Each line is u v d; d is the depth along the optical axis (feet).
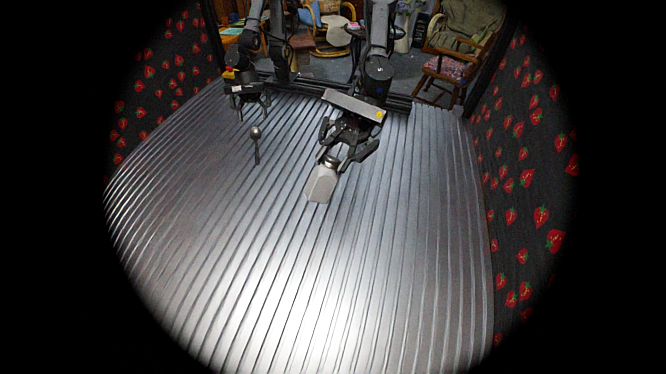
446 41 7.336
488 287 1.537
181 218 1.803
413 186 2.149
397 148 2.491
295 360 1.219
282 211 1.951
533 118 1.544
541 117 1.441
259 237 1.745
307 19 8.263
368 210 1.953
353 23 7.073
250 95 2.313
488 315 1.402
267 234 1.766
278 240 1.758
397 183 2.166
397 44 10.189
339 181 2.197
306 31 11.976
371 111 1.185
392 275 1.599
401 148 2.494
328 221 1.866
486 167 2.191
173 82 2.648
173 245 1.641
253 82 2.237
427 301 1.481
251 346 1.249
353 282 1.558
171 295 1.393
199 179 2.086
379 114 1.173
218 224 1.794
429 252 1.723
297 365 1.200
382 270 1.622
